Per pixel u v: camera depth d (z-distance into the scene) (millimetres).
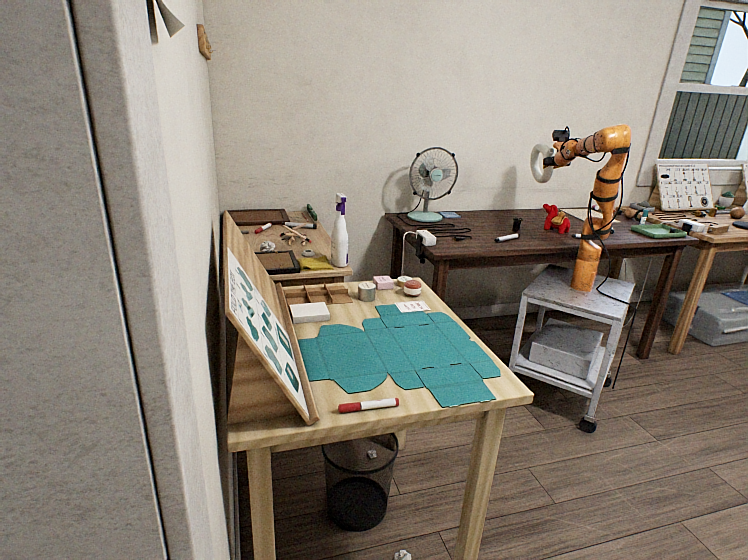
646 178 3055
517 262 2211
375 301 1542
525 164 2780
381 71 2344
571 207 2996
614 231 2488
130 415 275
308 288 1608
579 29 2554
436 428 2083
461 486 1785
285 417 990
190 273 643
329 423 979
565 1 2473
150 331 264
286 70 2219
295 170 2411
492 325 3024
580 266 2081
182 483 311
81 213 227
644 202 2955
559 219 2388
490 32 2423
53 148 213
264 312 1126
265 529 1091
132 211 238
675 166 3028
